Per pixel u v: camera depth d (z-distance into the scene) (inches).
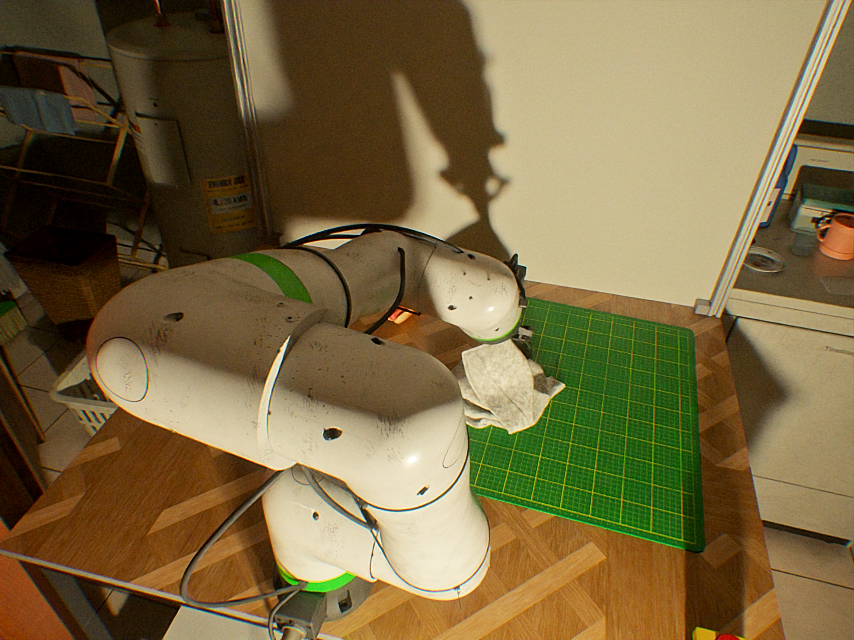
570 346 54.68
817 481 72.56
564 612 36.27
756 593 37.58
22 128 108.81
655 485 43.41
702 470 44.68
